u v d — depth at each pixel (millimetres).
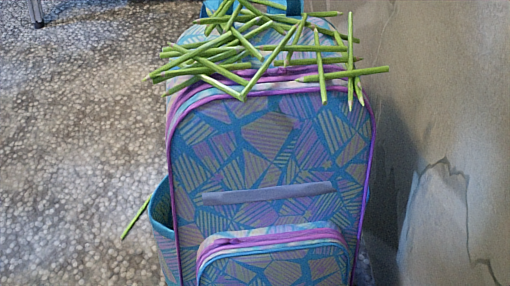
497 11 468
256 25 665
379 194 857
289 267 671
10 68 1328
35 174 1059
